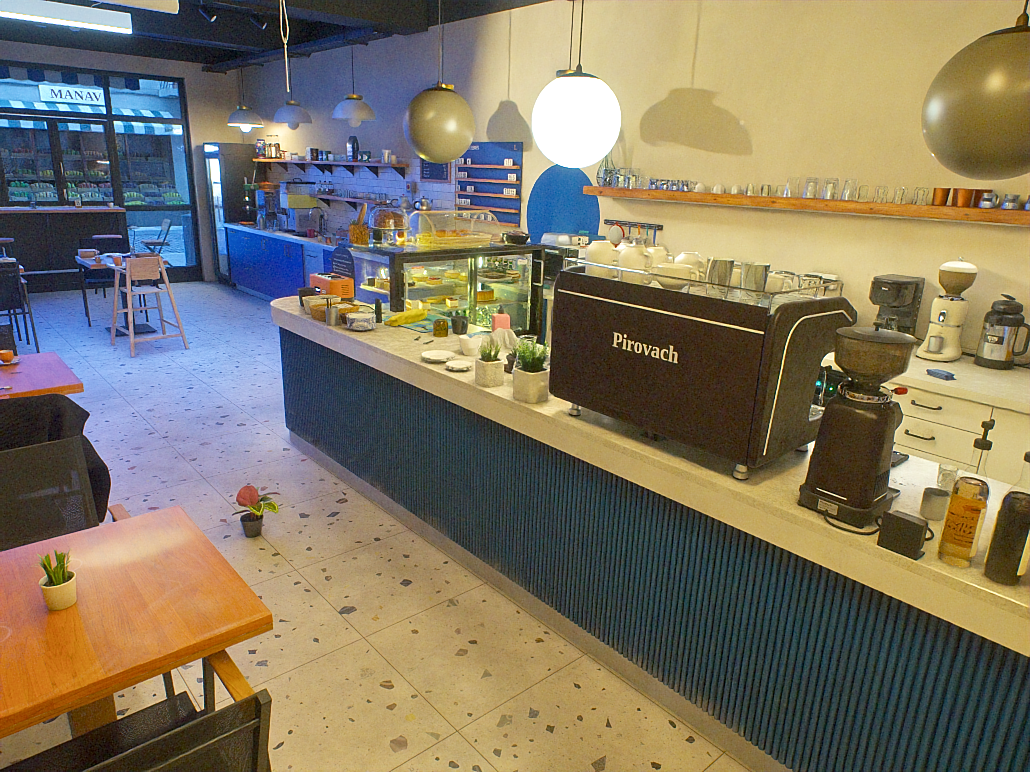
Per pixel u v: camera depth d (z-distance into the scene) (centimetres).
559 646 267.4
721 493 199.2
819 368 203.1
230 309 842.8
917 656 169.5
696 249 471.0
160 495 375.3
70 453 228.8
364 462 373.6
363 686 243.5
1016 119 149.7
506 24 569.3
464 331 363.0
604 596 249.6
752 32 416.2
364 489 383.5
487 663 256.9
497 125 598.2
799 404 200.3
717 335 193.1
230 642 155.4
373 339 348.3
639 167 494.6
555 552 266.9
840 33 379.5
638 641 241.2
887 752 179.7
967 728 163.5
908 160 365.2
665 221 485.9
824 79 389.9
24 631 151.5
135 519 199.6
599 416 250.2
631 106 490.8
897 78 362.5
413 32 657.8
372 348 337.3
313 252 768.8
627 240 506.0
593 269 230.5
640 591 235.6
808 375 199.5
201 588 168.8
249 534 335.8
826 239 404.3
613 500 238.1
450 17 620.1
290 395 434.2
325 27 783.9
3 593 164.2
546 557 271.3
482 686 245.4
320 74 810.4
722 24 429.5
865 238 388.0
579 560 256.5
